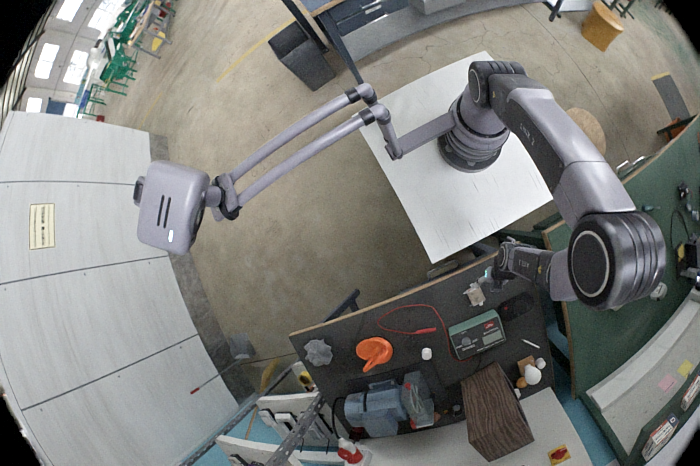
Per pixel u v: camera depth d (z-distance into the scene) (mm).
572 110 673
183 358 1557
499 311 624
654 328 367
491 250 859
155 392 1138
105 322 1014
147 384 1113
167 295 1700
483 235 649
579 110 659
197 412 1369
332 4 680
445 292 696
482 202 642
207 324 1983
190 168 196
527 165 586
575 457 248
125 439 644
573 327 524
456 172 657
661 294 325
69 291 776
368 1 727
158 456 786
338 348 820
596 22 566
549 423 438
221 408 1604
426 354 697
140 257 1557
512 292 632
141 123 2547
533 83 210
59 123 698
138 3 2387
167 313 1622
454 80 623
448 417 717
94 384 680
